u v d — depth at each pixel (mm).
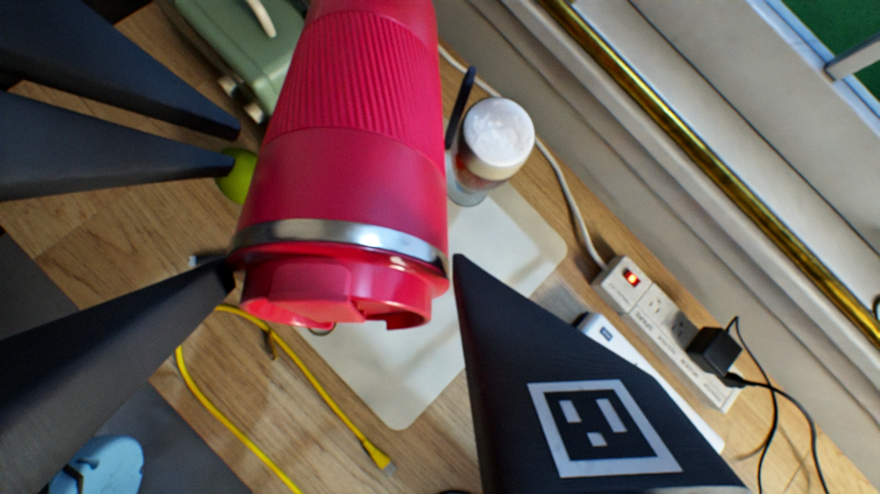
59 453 70
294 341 430
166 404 452
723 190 354
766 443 493
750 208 346
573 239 502
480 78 522
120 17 831
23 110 94
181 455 446
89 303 406
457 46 552
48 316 450
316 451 414
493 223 484
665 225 491
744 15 316
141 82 111
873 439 482
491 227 483
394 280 119
